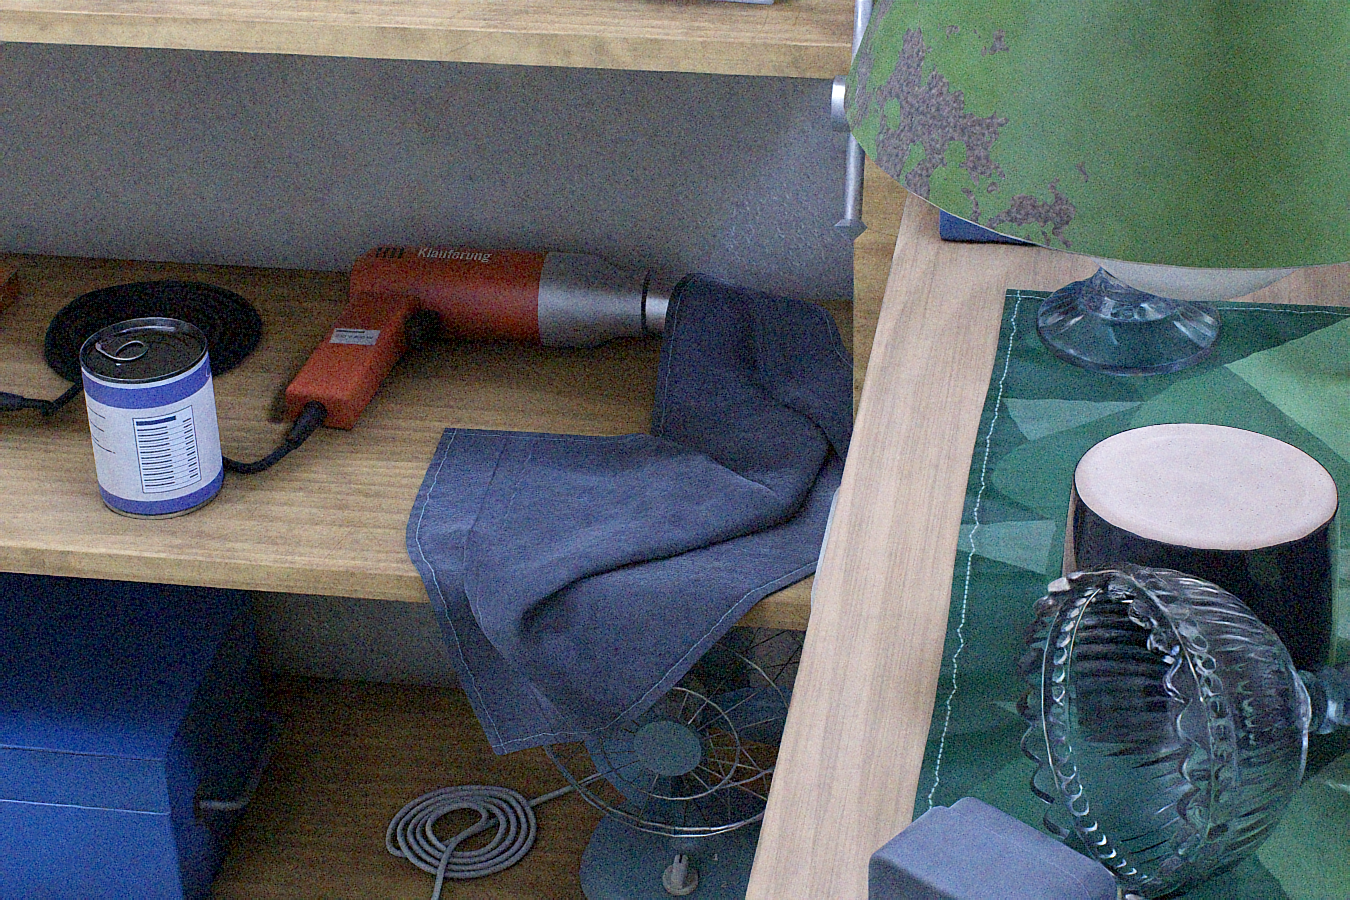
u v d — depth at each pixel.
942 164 0.530
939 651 0.994
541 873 2.121
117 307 2.086
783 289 2.083
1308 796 0.924
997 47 0.520
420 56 1.632
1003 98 0.520
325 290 2.110
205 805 2.073
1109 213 0.512
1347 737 0.948
